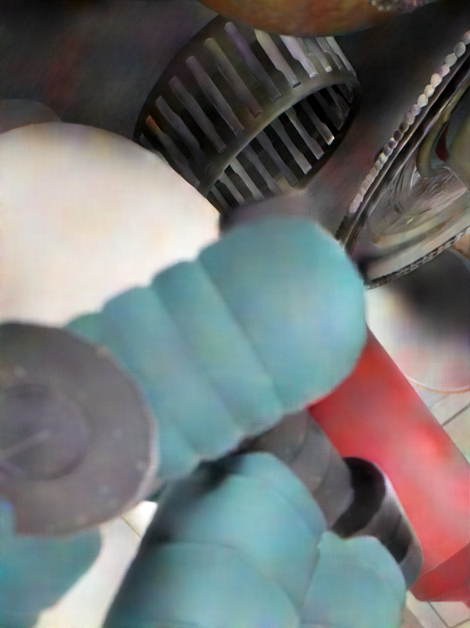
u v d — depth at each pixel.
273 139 0.224
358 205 0.231
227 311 0.065
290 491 0.083
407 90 0.288
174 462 0.069
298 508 0.085
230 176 0.225
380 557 0.100
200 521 0.078
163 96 0.177
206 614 0.072
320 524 0.089
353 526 0.100
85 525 0.064
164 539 0.078
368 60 0.244
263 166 0.225
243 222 0.066
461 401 0.786
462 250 0.448
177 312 0.064
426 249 0.393
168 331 0.064
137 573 0.076
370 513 0.101
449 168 0.263
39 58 0.149
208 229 0.151
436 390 0.526
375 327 0.522
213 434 0.068
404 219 0.338
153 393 0.064
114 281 0.139
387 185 0.225
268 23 0.120
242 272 0.064
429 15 0.249
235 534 0.077
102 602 0.648
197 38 0.173
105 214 0.141
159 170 0.152
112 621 0.075
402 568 0.109
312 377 0.069
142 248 0.141
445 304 0.561
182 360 0.064
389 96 0.280
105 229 0.140
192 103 0.175
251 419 0.069
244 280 0.064
